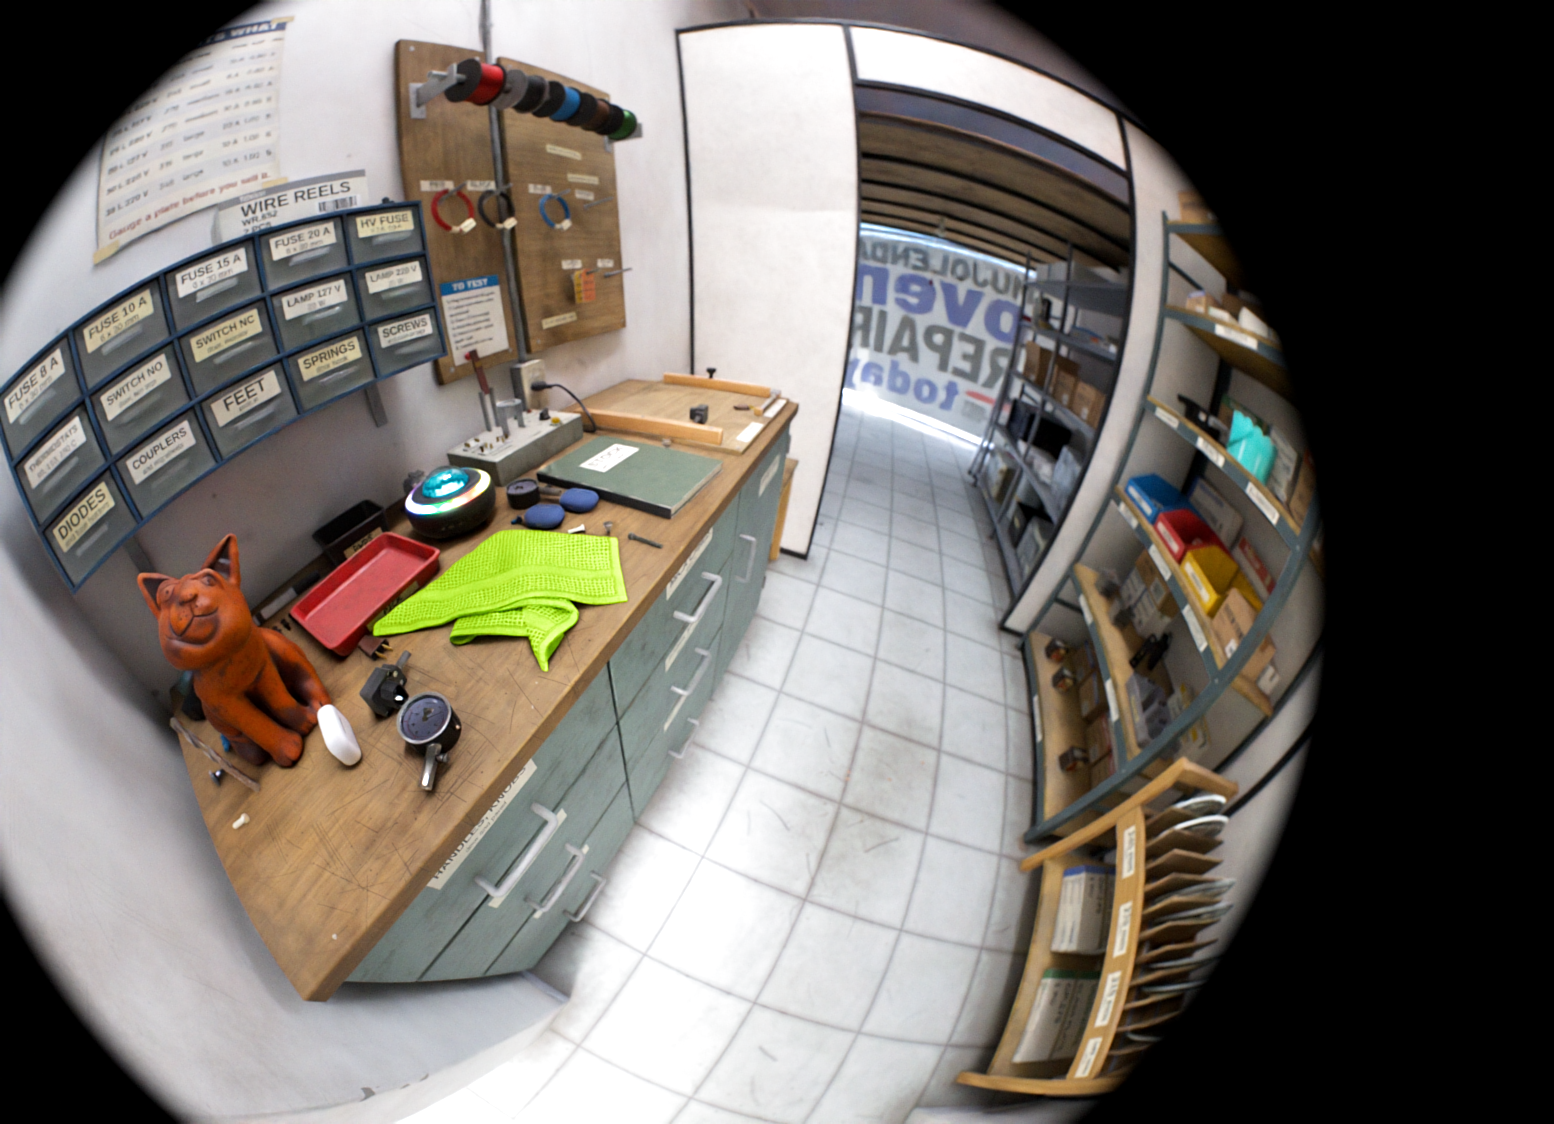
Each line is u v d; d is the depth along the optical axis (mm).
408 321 454
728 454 755
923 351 3058
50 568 159
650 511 603
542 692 386
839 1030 555
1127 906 234
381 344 436
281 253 256
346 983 248
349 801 295
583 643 429
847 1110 346
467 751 340
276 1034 101
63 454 117
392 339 447
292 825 269
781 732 1264
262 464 462
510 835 408
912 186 1145
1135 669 633
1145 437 617
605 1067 555
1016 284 1916
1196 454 433
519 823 419
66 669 146
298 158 242
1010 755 1032
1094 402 906
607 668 493
